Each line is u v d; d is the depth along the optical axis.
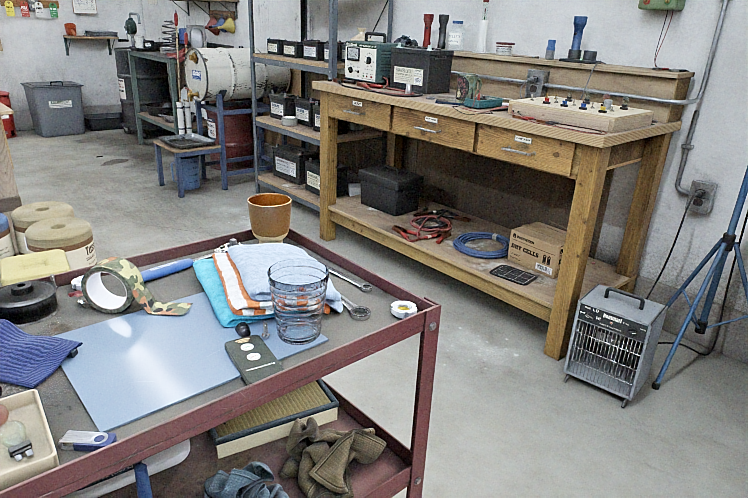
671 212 2.333
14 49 5.394
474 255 2.542
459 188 3.174
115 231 3.238
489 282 2.393
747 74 2.022
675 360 2.226
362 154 3.758
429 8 3.057
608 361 2.124
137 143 5.326
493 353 2.217
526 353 2.227
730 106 2.085
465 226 2.932
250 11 3.553
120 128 5.903
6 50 5.355
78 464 0.509
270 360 0.680
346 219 3.073
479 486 1.580
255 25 4.414
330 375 2.036
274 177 3.968
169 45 4.592
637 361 2.061
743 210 2.130
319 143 3.317
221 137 3.917
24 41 5.427
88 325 0.758
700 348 2.319
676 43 2.175
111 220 3.400
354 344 0.714
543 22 2.572
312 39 3.903
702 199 2.185
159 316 0.781
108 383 0.638
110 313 0.789
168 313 0.783
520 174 2.842
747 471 1.679
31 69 5.538
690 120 2.199
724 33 2.047
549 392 1.998
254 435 0.964
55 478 0.498
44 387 0.632
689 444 1.778
